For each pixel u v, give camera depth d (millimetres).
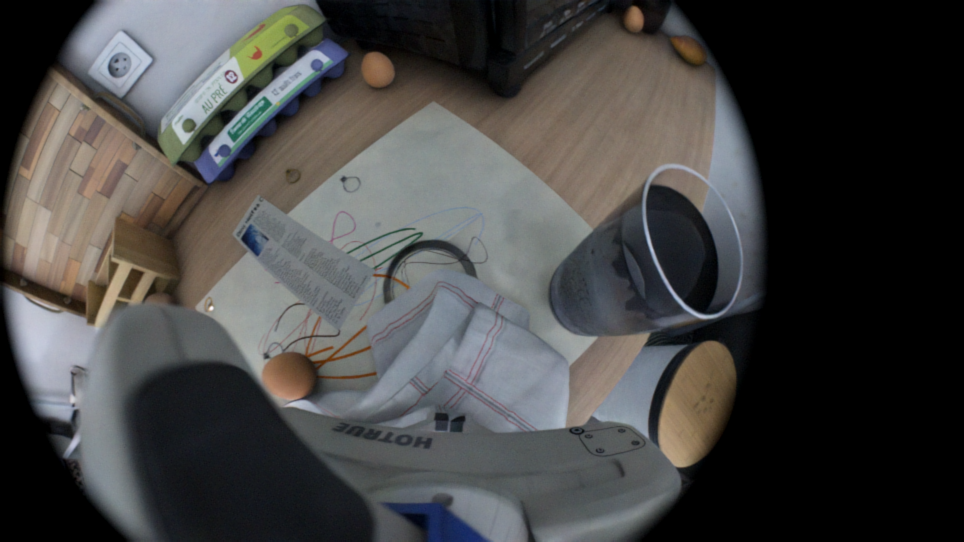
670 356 349
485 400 165
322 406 191
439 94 284
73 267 264
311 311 245
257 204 319
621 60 218
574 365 161
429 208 240
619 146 194
